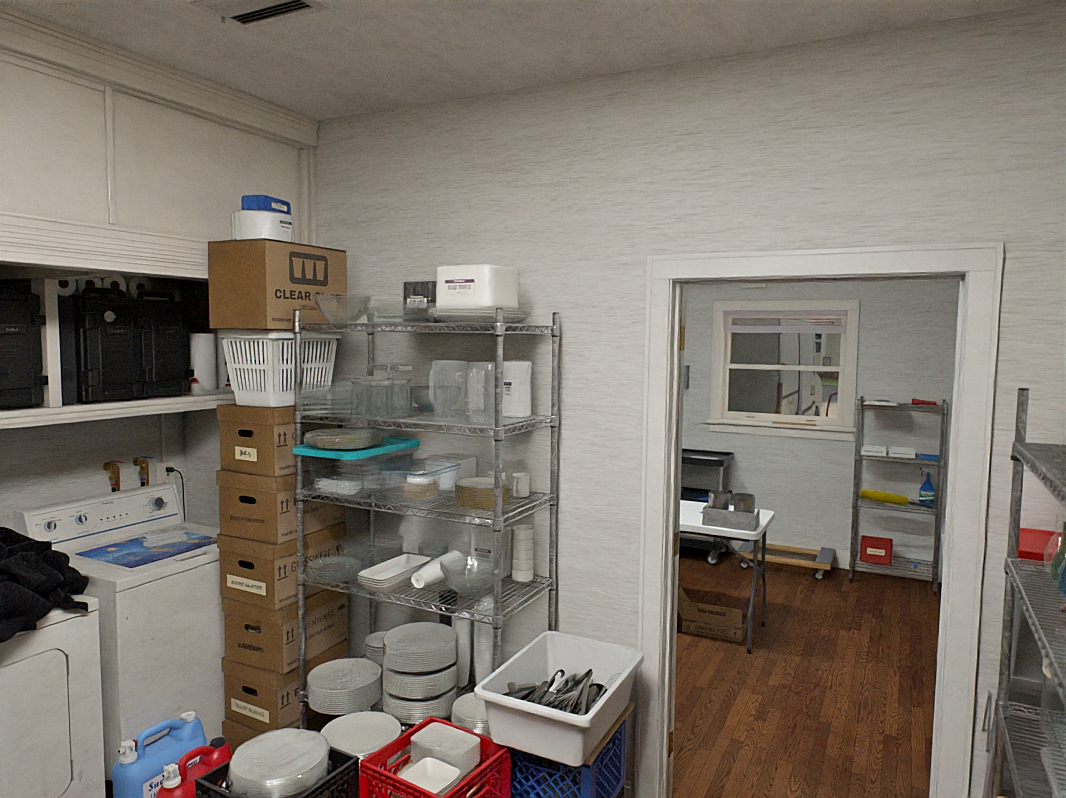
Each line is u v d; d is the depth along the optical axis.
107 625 2.700
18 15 2.172
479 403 2.806
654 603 2.689
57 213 2.340
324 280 2.924
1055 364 2.100
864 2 2.061
